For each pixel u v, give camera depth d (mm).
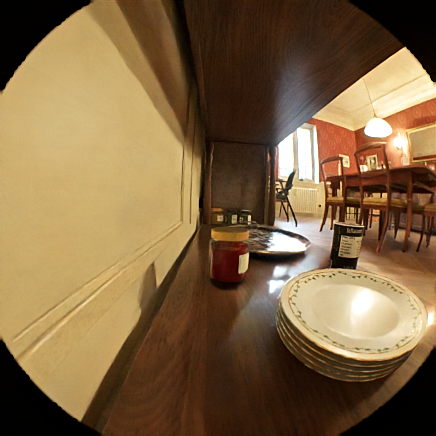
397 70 946
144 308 217
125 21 69
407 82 1011
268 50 251
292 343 114
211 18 164
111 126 127
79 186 98
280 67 307
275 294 249
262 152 1121
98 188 124
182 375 99
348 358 69
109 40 70
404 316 82
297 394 71
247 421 52
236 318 191
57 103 55
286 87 393
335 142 3912
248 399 74
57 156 70
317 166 4012
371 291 156
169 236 356
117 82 113
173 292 248
